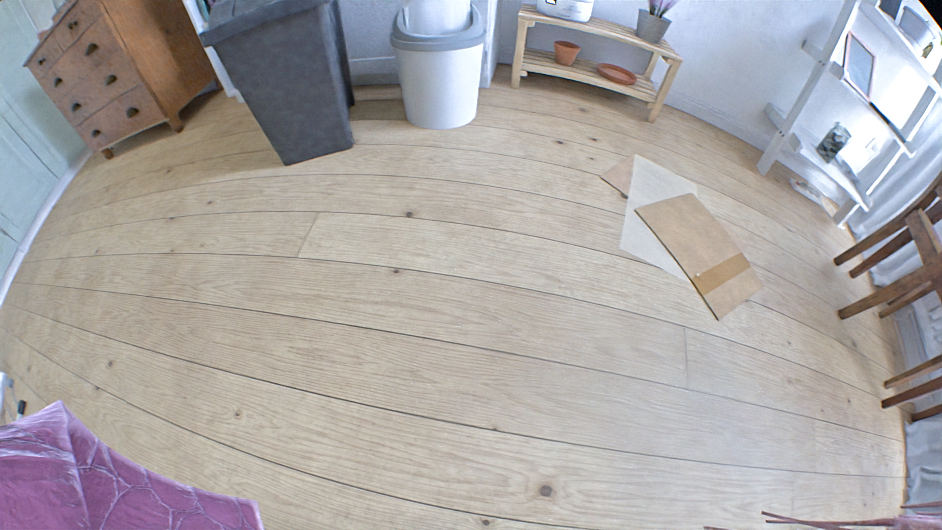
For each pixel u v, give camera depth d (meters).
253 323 0.573
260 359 0.550
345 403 0.527
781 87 0.556
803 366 0.550
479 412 0.523
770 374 0.543
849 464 0.468
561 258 0.615
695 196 0.688
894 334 0.599
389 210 0.653
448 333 0.564
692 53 0.638
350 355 0.552
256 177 0.712
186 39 0.604
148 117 0.720
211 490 0.475
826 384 0.535
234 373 0.542
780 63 0.472
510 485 0.489
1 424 0.472
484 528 0.469
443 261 0.610
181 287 0.606
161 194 0.731
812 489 0.459
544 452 0.504
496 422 0.518
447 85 0.615
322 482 0.487
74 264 0.672
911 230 0.295
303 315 0.576
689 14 0.501
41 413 0.057
